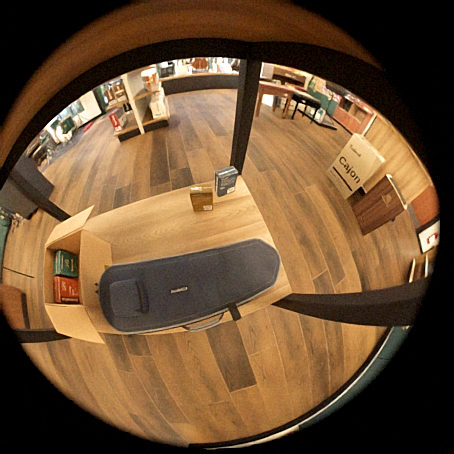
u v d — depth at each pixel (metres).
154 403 0.214
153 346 0.436
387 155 0.383
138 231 0.499
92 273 0.305
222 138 1.128
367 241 0.632
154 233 0.495
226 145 1.072
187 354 0.427
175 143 1.107
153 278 0.314
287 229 0.716
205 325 0.312
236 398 0.267
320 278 0.570
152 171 0.943
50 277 0.257
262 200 0.807
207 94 2.035
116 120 1.008
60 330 0.163
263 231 0.494
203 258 0.341
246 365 0.388
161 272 0.322
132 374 0.320
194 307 0.283
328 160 1.067
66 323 0.180
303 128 1.397
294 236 0.695
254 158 0.992
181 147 1.071
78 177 1.016
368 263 0.549
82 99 1.515
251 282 0.307
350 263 0.580
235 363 0.399
